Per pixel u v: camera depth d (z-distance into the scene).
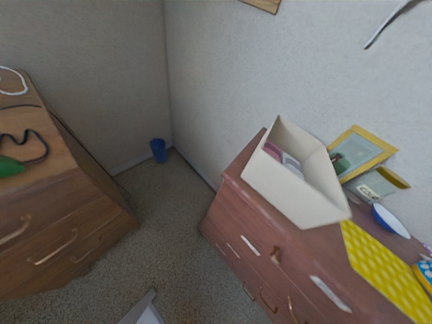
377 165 0.379
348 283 0.211
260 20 0.405
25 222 0.257
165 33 0.707
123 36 0.575
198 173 1.272
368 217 0.368
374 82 0.314
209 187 1.207
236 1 0.424
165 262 0.746
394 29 0.266
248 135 0.648
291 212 0.243
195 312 0.659
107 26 0.519
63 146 0.296
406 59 0.272
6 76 0.370
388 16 0.264
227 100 0.635
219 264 0.833
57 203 0.301
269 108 0.515
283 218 0.254
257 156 0.228
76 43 0.479
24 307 0.508
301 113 0.448
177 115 1.039
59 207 0.310
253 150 0.387
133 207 0.874
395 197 0.385
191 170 1.266
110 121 0.734
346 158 0.370
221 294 0.740
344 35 0.311
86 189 0.342
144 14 0.590
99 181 0.440
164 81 0.871
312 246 0.234
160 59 0.766
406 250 0.328
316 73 0.375
